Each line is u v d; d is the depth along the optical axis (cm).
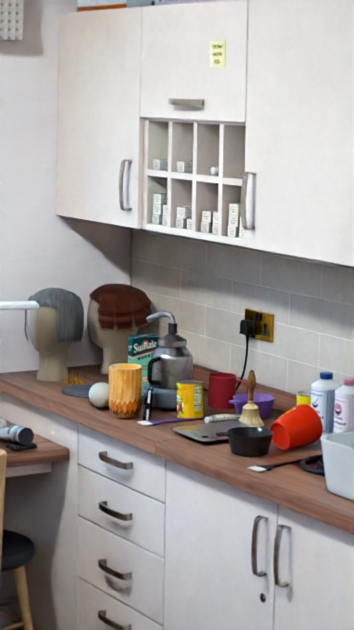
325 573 353.0
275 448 403.8
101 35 470.8
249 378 429.0
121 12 459.5
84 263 513.0
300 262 439.8
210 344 483.0
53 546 472.8
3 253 496.1
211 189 437.1
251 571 379.4
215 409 451.7
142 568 426.0
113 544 439.5
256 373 462.3
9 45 486.4
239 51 407.6
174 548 410.5
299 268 440.4
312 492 359.8
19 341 503.8
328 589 352.3
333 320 428.3
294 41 386.3
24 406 483.2
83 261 512.7
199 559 400.0
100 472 443.1
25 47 489.6
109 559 442.2
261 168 402.7
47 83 495.9
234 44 409.4
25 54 490.0
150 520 420.4
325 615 353.9
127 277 522.8
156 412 445.9
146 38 448.0
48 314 482.0
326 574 352.7
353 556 343.6
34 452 451.9
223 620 391.9
